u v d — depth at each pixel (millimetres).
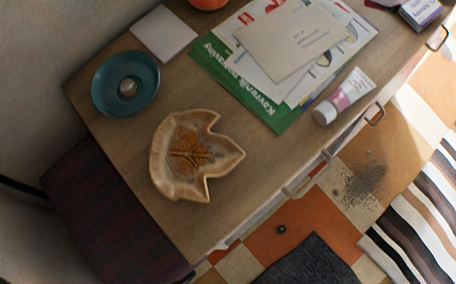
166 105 545
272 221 1211
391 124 1279
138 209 626
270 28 562
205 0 539
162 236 609
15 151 604
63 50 523
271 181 498
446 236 1125
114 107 540
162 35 577
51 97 583
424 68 1340
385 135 1268
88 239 614
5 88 478
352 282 1115
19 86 501
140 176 515
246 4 587
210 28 581
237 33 563
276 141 515
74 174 654
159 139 513
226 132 525
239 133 523
